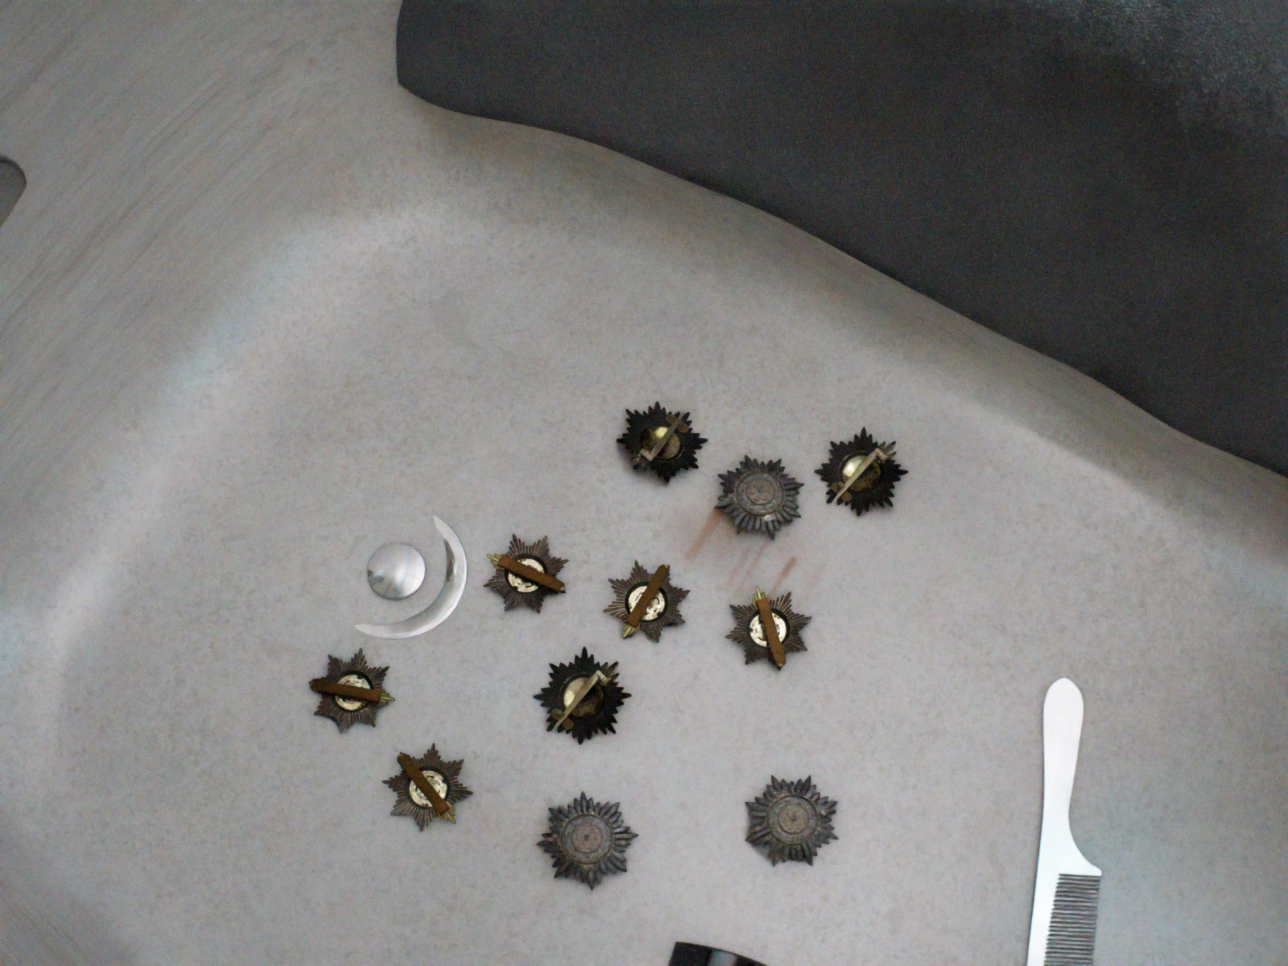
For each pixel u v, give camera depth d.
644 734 0.705
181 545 0.735
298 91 0.765
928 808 0.690
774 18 0.661
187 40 0.706
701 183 0.757
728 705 0.711
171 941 0.649
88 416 0.724
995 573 0.740
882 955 0.660
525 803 0.690
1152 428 0.742
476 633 0.724
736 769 0.698
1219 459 0.731
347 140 0.791
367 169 0.800
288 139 0.773
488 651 0.720
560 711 0.699
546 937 0.663
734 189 0.753
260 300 0.778
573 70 0.731
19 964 0.574
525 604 0.731
